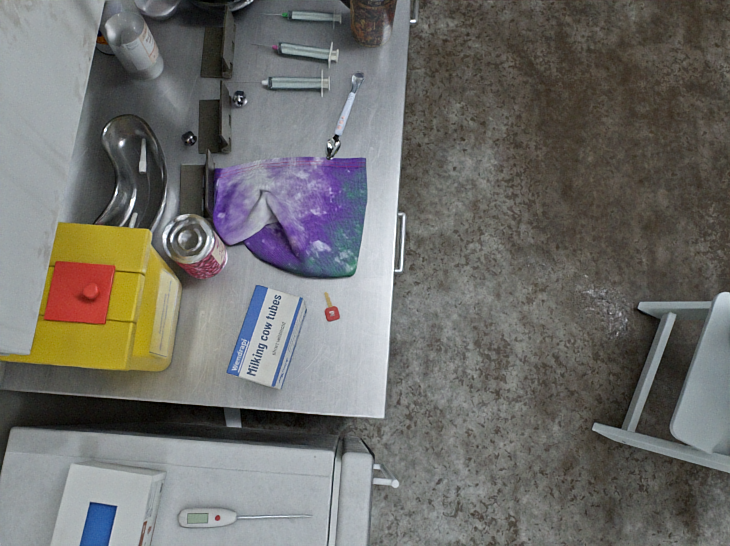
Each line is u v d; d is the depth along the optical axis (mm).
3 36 449
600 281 1865
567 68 2051
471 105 2008
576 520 1690
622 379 1791
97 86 998
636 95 2031
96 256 701
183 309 908
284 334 801
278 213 900
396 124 992
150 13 994
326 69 1015
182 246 829
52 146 529
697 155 1980
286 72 1012
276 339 799
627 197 1937
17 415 949
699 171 1966
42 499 883
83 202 947
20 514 878
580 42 2077
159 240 934
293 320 806
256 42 1025
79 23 561
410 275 1857
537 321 1830
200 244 831
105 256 701
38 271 521
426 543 1667
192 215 838
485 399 1768
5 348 480
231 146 976
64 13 534
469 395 1770
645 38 2087
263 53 1020
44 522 876
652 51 2075
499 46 2067
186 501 887
